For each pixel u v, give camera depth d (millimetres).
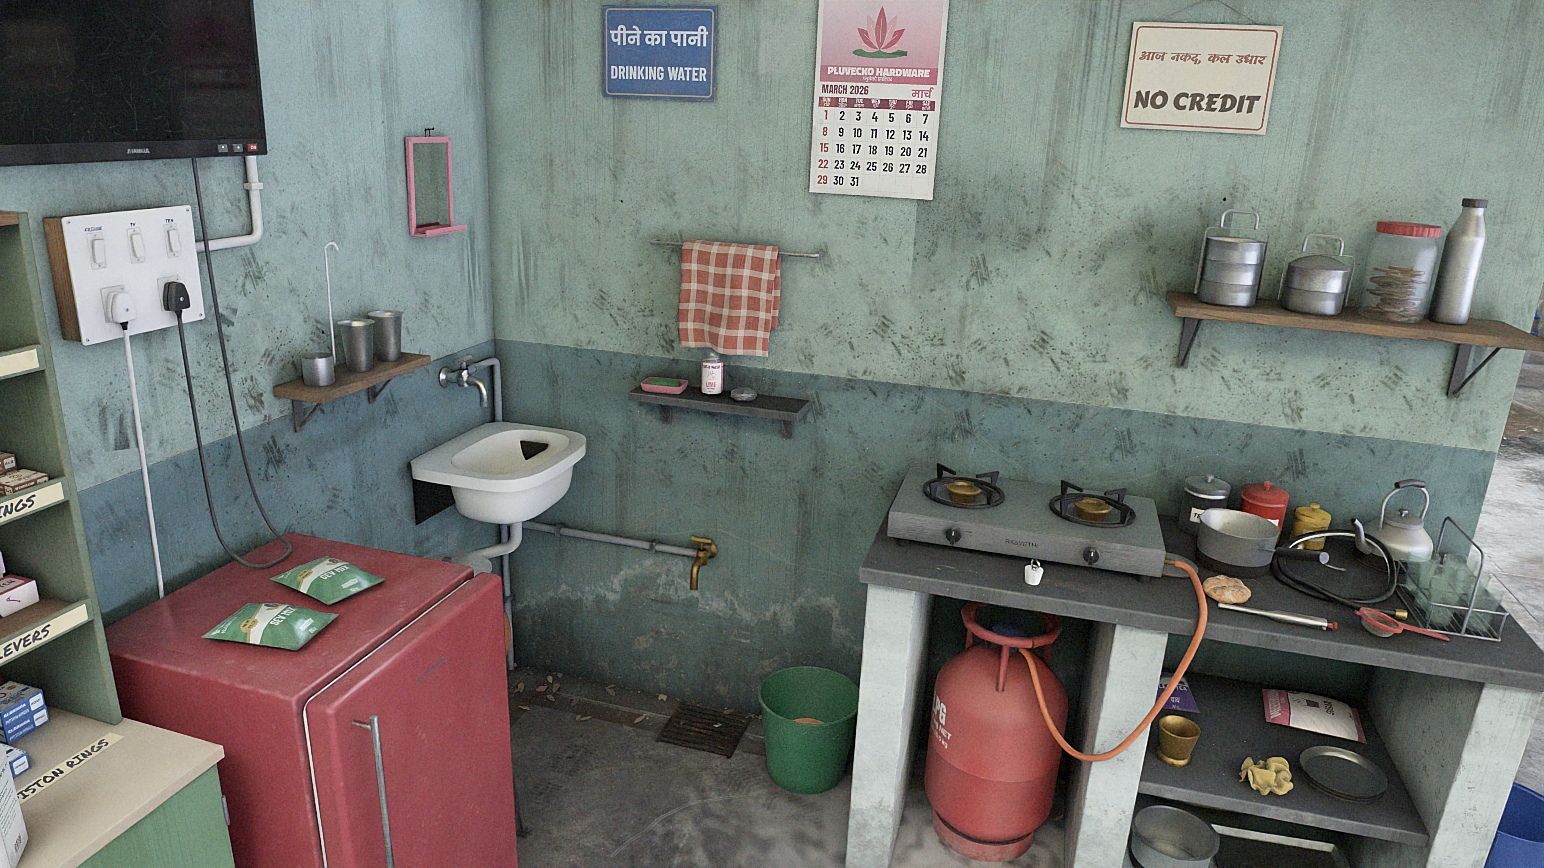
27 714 1380
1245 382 2207
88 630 1372
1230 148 2082
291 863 1515
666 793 2503
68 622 1321
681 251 2513
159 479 1723
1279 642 1794
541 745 2671
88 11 1402
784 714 2674
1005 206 2252
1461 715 1808
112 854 1229
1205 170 2108
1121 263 2213
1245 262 1983
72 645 1393
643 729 2762
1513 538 4354
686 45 2350
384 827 1484
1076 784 2267
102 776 1308
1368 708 2281
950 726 2237
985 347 2357
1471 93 1923
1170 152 2119
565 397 2735
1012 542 2015
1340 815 1917
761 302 2413
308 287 2024
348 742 1439
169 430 1731
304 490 2087
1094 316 2263
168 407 1723
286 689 1428
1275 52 1998
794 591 2698
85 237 1474
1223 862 2253
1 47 1289
